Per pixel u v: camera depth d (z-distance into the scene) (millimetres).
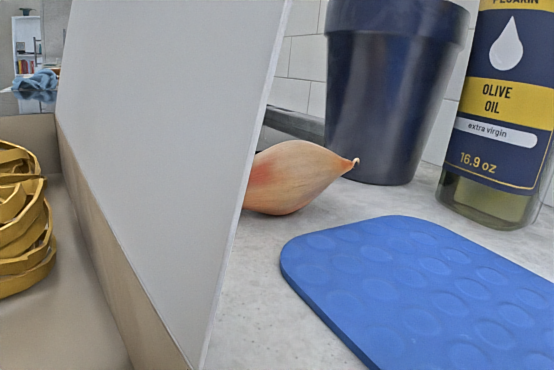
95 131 87
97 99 87
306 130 473
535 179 181
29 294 104
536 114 166
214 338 102
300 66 565
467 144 206
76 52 137
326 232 170
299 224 186
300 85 572
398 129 242
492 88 185
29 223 100
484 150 195
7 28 4833
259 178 175
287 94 612
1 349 80
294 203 180
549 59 154
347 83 246
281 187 174
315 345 103
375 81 231
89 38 109
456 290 129
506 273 143
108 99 76
